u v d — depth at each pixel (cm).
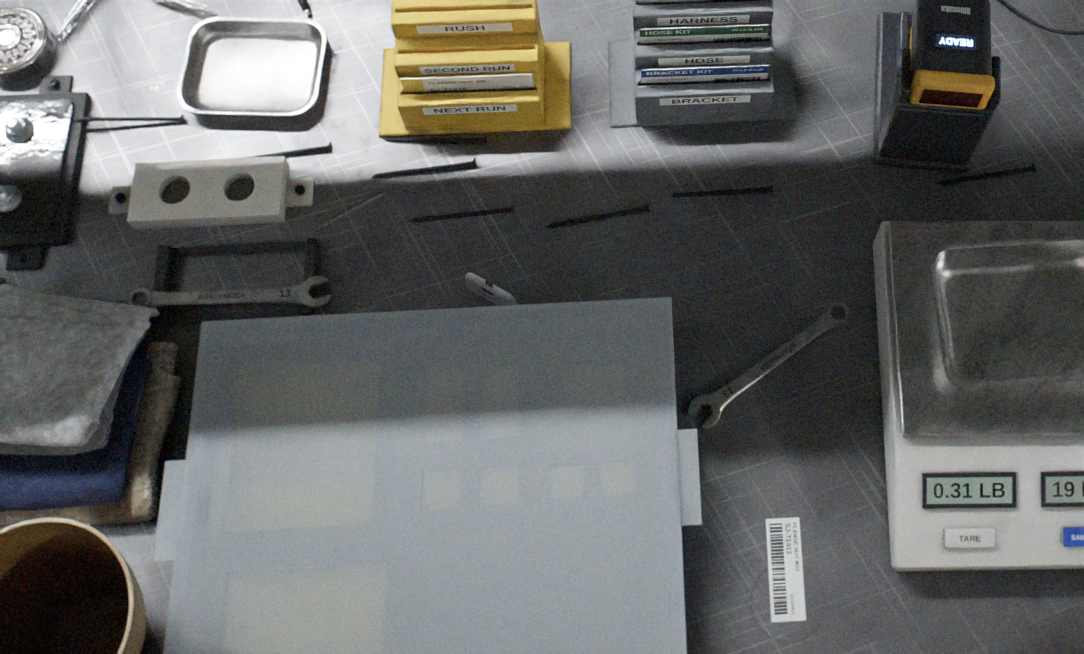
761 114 146.1
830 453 131.3
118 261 135.3
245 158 138.5
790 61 149.8
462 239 138.6
